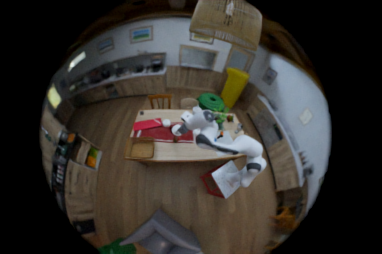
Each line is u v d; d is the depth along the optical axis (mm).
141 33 1199
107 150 1505
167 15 798
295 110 1133
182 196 1276
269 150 1755
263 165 421
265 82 2072
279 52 832
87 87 1664
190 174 1510
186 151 969
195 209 1158
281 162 1297
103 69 1759
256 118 2286
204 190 1362
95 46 867
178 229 620
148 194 1217
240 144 397
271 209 990
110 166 1339
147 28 1105
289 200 849
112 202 964
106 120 1944
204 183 1320
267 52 1357
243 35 152
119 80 1903
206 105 1528
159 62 1789
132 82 2089
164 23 1068
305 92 634
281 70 1213
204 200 1258
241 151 404
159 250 411
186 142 1031
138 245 564
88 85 1760
